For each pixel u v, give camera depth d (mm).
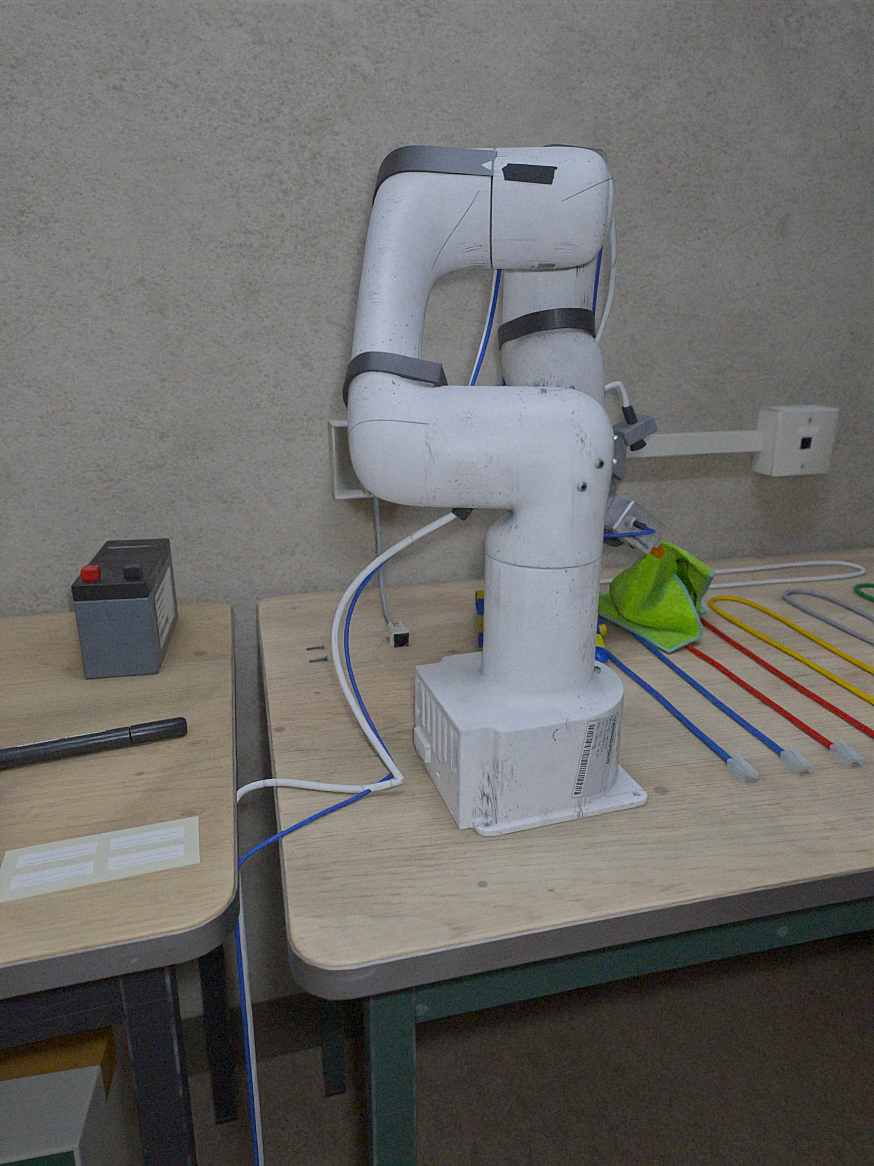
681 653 810
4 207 792
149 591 739
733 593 984
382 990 435
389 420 495
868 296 1060
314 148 842
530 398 494
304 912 460
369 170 862
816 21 933
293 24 805
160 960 452
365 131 850
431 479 499
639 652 812
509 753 513
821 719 681
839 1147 1095
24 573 903
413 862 501
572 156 556
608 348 992
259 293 872
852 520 1169
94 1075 810
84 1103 783
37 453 867
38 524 890
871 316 1071
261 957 1149
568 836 527
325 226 868
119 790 577
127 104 791
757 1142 1098
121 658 748
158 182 817
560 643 526
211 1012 1053
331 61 822
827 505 1150
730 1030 1261
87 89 780
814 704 707
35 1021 503
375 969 429
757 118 950
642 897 473
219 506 933
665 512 1087
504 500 508
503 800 523
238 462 923
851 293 1053
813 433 1051
